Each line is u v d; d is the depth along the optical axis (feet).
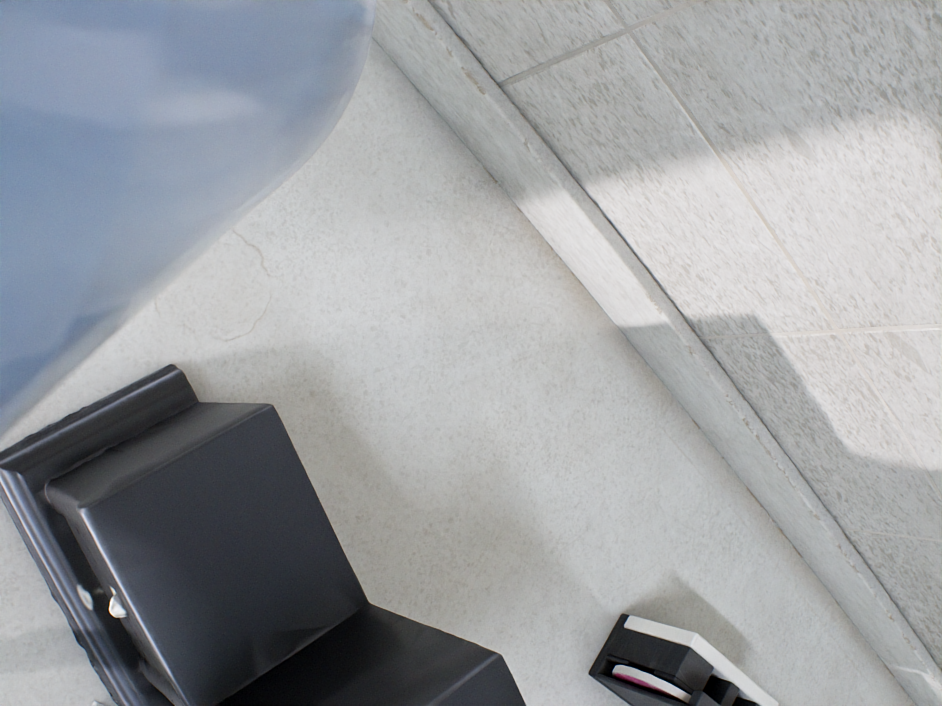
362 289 1.771
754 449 2.144
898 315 1.579
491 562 1.912
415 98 1.836
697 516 2.221
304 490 1.298
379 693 1.098
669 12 1.376
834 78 1.283
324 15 0.280
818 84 1.310
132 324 1.545
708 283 1.847
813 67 1.291
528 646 1.958
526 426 1.962
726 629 2.274
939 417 1.717
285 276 1.691
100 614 1.436
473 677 1.064
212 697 1.213
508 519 1.935
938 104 1.204
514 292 1.952
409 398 1.820
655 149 1.637
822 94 1.319
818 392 1.901
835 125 1.349
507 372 1.939
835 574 2.385
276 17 0.204
